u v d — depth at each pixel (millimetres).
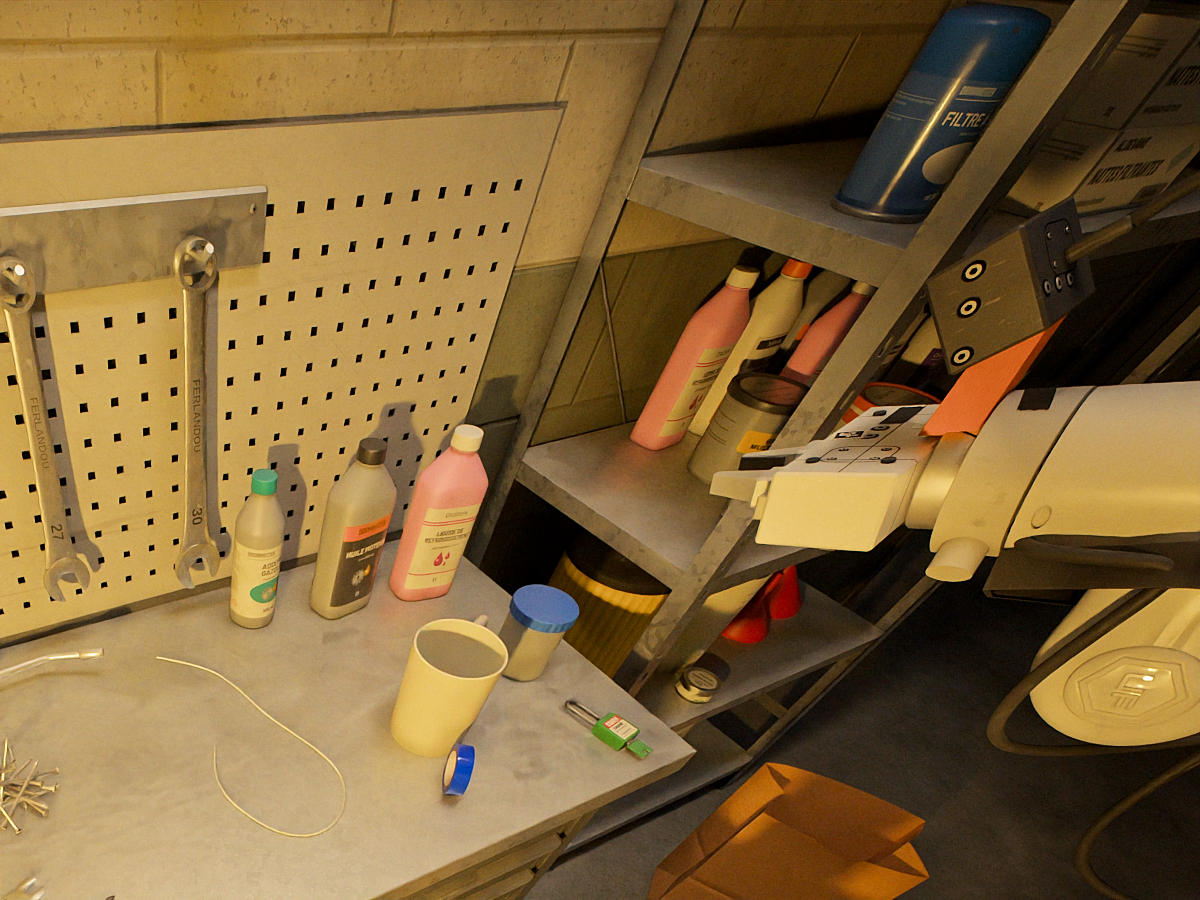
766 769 1453
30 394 693
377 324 847
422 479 925
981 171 601
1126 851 1897
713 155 879
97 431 790
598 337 1047
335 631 1005
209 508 936
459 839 791
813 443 420
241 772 840
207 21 592
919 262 652
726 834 1554
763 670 1449
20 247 628
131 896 732
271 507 864
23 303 638
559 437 1171
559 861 1815
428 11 656
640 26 750
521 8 688
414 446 1016
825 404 750
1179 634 303
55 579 855
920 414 387
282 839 783
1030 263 291
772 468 405
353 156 699
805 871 1399
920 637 2433
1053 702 343
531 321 970
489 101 738
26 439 761
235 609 986
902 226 709
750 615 1484
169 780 828
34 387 690
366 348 864
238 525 888
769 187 789
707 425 1174
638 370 1138
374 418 947
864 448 369
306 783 833
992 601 2577
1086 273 314
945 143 666
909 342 1131
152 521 928
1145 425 295
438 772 851
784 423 998
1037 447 317
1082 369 2419
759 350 1082
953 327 316
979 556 347
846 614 1575
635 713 924
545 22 707
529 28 704
